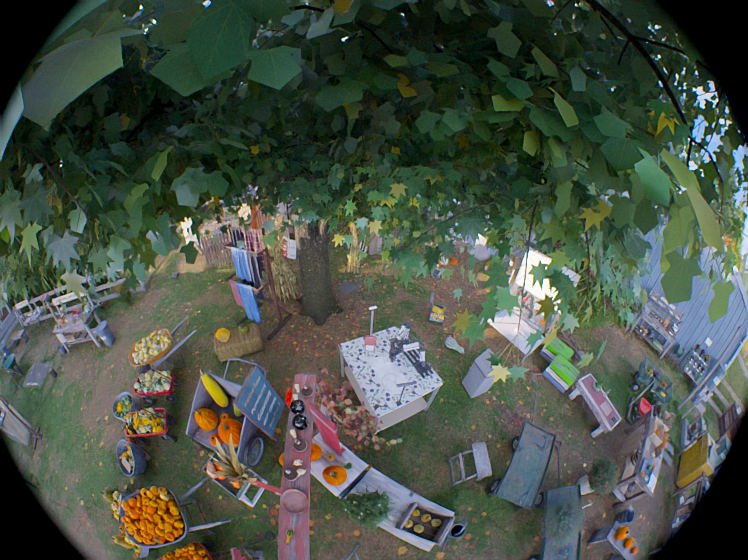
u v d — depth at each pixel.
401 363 2.778
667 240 0.173
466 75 0.420
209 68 0.086
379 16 0.397
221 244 5.955
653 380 1.530
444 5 0.251
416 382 2.521
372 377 2.578
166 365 2.959
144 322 3.730
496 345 4.031
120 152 0.235
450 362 3.718
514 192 0.690
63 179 0.182
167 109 0.708
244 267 3.542
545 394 2.881
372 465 2.194
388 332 3.269
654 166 0.102
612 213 0.395
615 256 0.391
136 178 0.435
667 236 0.174
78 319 2.210
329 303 4.643
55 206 0.283
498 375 0.624
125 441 1.274
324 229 3.708
